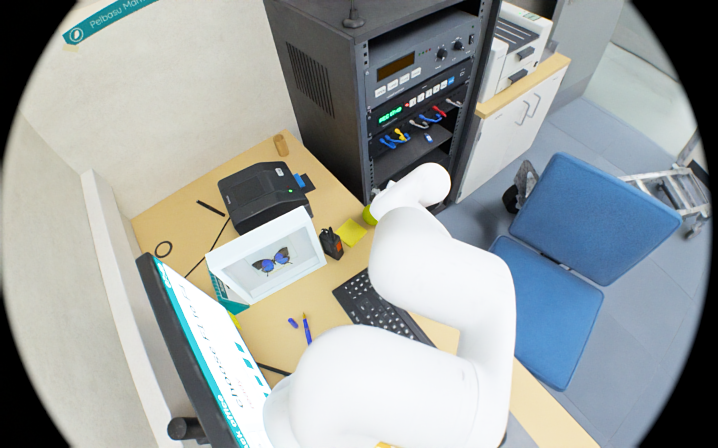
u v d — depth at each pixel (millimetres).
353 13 675
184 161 1090
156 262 511
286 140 1234
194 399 380
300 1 802
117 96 808
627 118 2192
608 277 1030
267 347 818
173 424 416
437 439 214
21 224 476
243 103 1086
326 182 1102
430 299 277
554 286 1106
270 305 879
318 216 1027
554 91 1585
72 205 728
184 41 828
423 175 543
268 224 722
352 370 219
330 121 1001
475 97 1178
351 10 676
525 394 704
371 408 213
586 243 1002
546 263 1161
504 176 1976
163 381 567
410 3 742
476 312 274
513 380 724
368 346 233
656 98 2317
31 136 665
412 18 721
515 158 1931
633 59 2643
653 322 1407
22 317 365
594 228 951
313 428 222
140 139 935
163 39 789
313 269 916
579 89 2216
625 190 812
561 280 1118
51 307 451
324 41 745
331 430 226
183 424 416
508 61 1169
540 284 1118
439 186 546
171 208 1100
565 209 977
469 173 1586
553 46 1451
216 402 384
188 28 811
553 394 1307
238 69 990
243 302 857
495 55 1089
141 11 706
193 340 450
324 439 231
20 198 508
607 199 858
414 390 218
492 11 907
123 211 1056
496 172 1869
